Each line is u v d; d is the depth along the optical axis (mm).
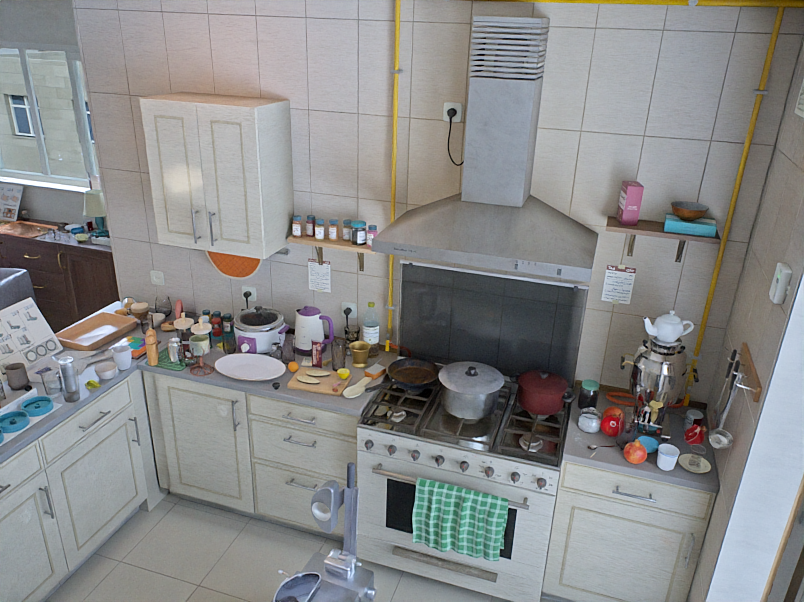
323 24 2944
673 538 2714
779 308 2139
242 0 3019
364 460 2995
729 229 2705
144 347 3407
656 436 2801
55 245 5086
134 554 3320
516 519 2852
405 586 3184
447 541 2932
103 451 3150
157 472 3614
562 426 2917
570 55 2676
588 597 2969
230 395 3187
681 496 2629
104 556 3304
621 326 3043
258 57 3101
